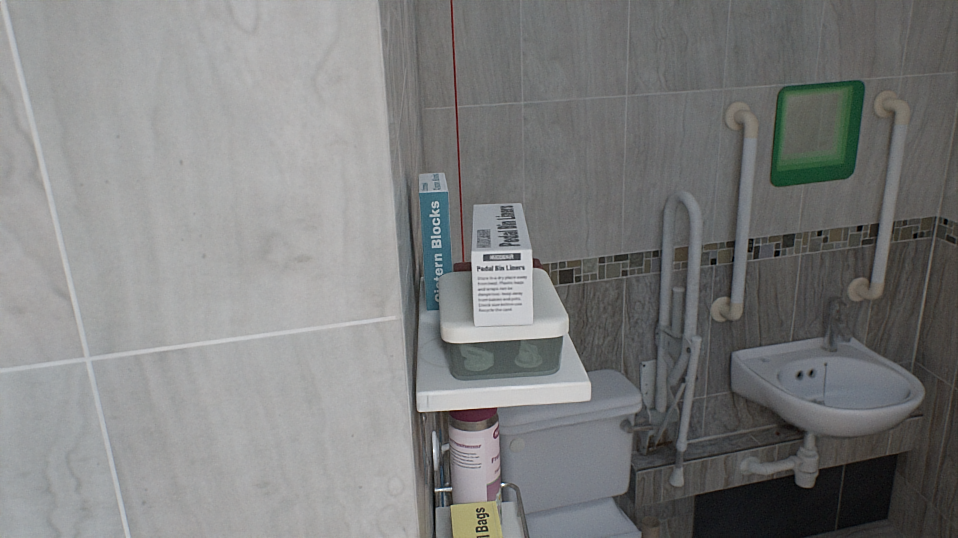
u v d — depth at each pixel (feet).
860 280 7.843
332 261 1.565
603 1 6.218
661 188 6.910
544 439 6.641
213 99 1.406
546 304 1.912
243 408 1.611
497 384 1.841
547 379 1.857
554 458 6.738
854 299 7.902
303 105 1.453
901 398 7.136
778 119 7.003
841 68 7.035
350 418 1.688
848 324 8.035
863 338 8.153
